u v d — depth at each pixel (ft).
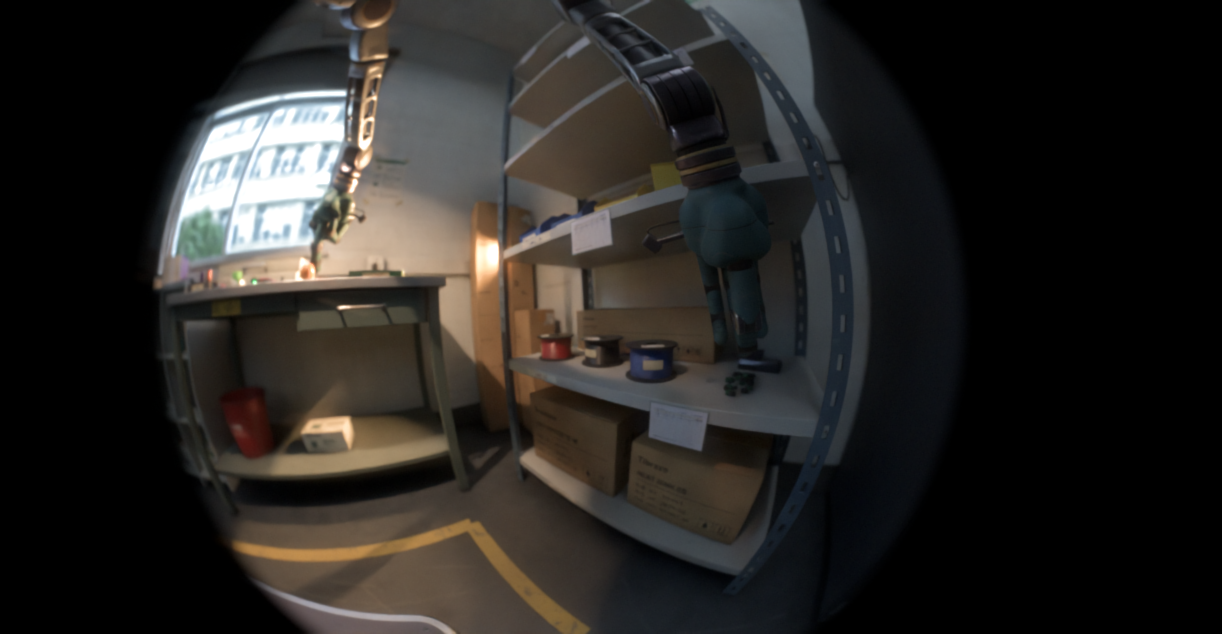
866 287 0.904
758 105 0.991
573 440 2.085
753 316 0.751
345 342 2.725
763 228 0.620
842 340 0.497
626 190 2.896
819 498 0.912
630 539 1.487
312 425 1.618
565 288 4.034
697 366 1.765
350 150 1.229
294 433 1.567
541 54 2.084
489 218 3.842
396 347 3.338
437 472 2.509
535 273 4.660
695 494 1.174
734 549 0.800
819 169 0.476
